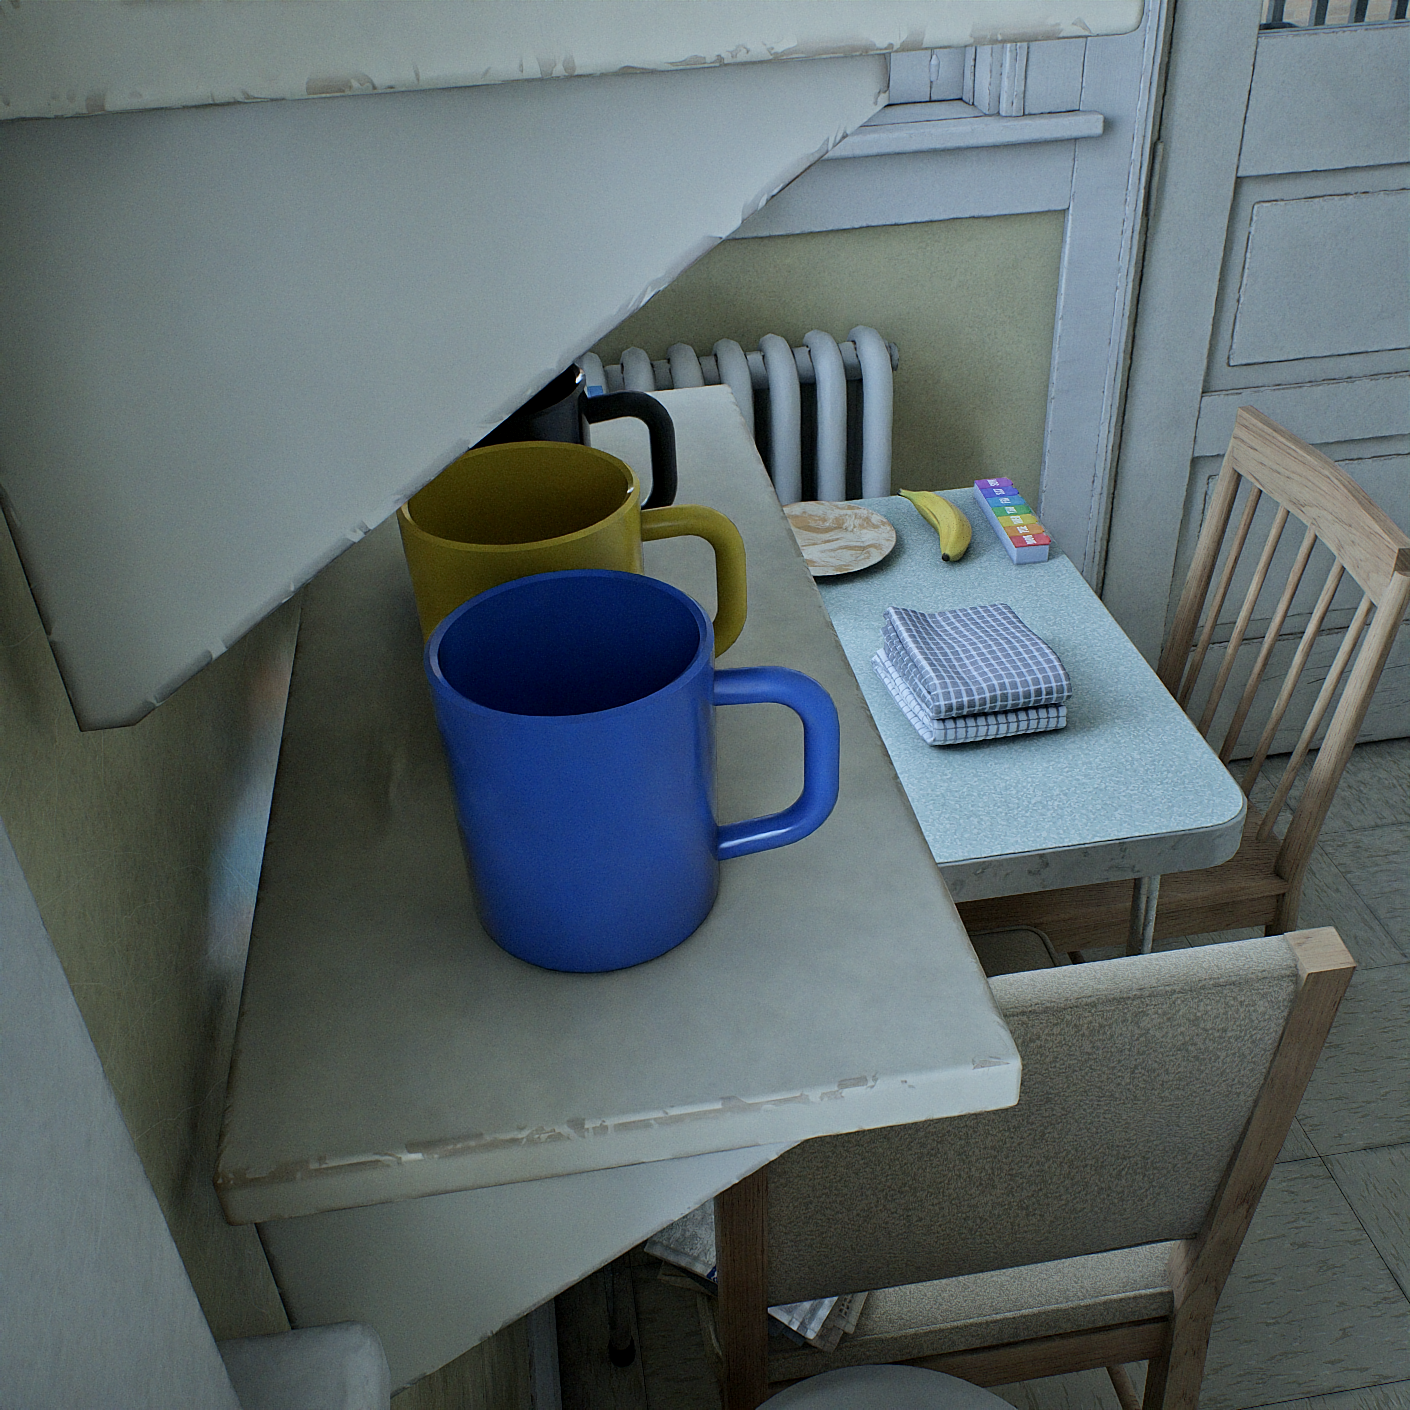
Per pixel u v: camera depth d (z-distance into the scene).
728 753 0.523
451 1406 0.872
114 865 0.365
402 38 0.235
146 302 0.271
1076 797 1.367
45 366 0.275
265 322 0.277
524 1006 0.425
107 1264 0.270
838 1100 0.396
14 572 0.321
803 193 1.908
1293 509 1.697
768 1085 0.397
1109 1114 1.025
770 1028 0.414
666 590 0.431
